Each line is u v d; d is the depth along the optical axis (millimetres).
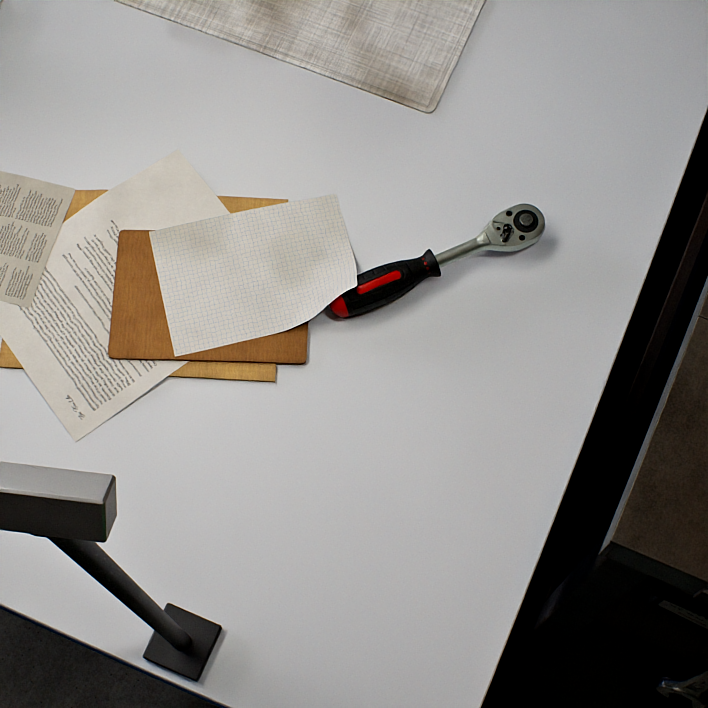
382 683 1287
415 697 1282
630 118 1488
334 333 1405
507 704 2041
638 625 1892
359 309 1386
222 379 1388
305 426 1372
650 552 1213
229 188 1460
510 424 1372
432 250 1436
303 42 1517
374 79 1500
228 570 1323
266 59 1514
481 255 1434
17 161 1472
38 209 1448
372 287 1380
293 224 1439
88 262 1422
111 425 1373
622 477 1583
